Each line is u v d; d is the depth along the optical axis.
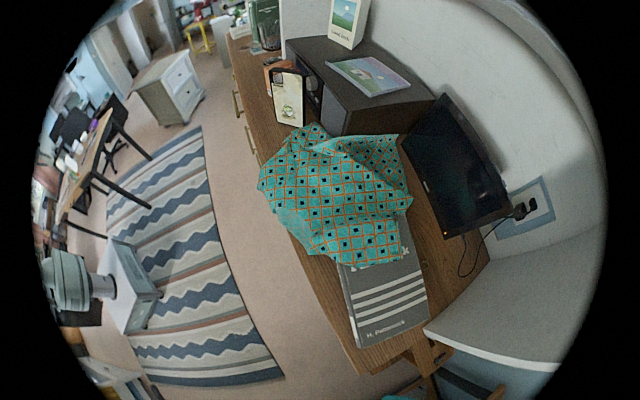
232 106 1.474
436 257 0.335
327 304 0.298
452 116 0.259
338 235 0.308
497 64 0.149
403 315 0.270
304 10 0.296
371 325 0.263
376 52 0.364
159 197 1.133
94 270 0.777
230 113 1.441
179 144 1.306
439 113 0.284
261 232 1.121
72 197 0.344
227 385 0.719
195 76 1.222
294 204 0.340
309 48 0.345
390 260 0.301
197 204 1.142
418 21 0.239
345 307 0.297
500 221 0.307
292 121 0.401
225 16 1.124
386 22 0.319
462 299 0.282
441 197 0.335
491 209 0.225
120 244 0.772
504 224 0.295
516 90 0.142
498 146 0.243
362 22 0.305
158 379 0.571
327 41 0.368
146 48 1.772
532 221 0.207
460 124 0.250
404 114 0.331
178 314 0.867
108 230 0.963
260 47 0.551
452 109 0.254
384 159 0.400
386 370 0.844
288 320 0.954
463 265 0.330
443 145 0.300
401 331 0.259
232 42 0.617
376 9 0.307
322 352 0.892
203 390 0.656
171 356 0.721
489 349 0.110
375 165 0.391
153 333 0.759
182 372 0.684
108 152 1.065
